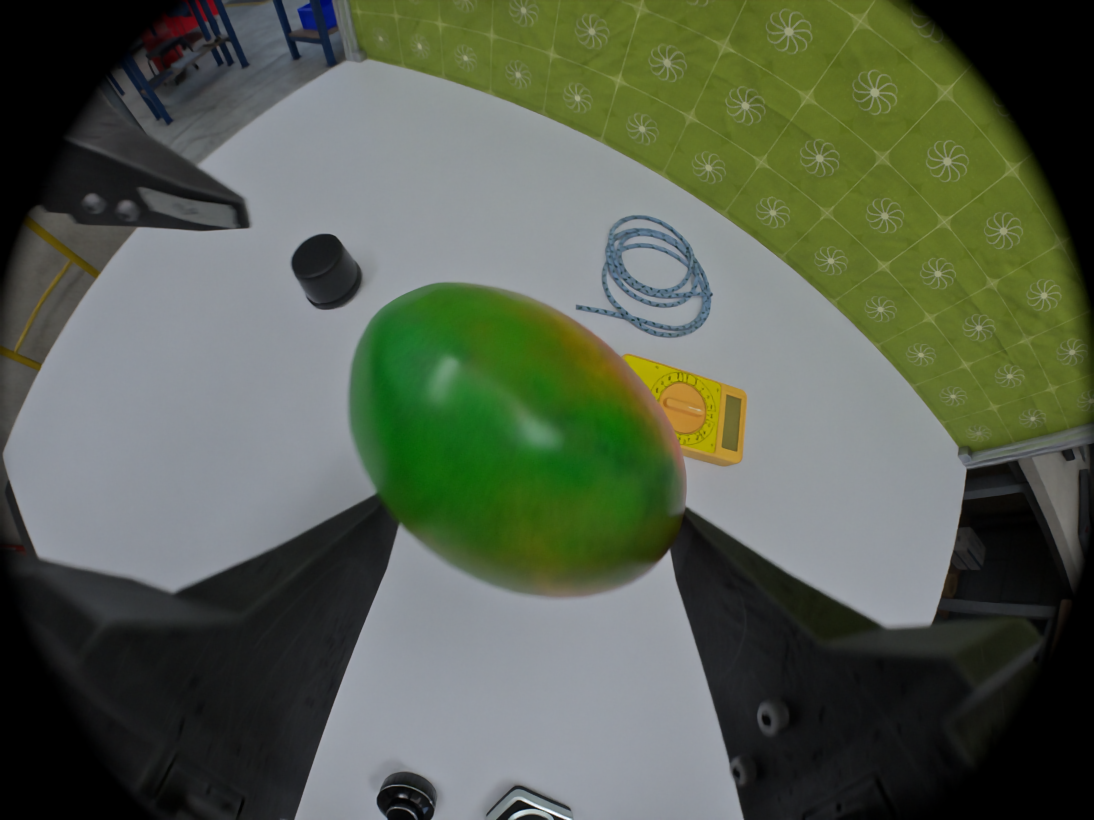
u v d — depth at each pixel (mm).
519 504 53
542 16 280
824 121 230
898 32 118
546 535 57
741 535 310
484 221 357
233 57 1634
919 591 318
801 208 325
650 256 369
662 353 342
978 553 957
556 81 356
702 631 75
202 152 1345
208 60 1630
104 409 259
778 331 368
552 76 352
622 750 253
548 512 55
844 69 177
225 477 269
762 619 57
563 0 253
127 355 277
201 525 255
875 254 301
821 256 355
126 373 272
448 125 392
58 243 428
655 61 277
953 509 353
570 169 389
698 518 87
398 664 254
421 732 241
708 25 215
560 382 52
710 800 243
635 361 309
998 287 206
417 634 262
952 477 365
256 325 304
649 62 281
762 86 240
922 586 320
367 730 235
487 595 277
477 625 270
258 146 361
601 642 276
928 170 192
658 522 67
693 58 254
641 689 269
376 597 265
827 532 321
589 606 283
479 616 272
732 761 52
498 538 56
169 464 262
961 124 137
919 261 265
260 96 1490
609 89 335
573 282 349
